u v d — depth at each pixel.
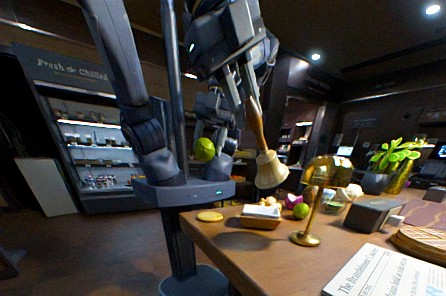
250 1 0.223
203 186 0.731
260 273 0.319
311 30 2.501
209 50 0.223
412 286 0.298
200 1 0.206
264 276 0.312
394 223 0.520
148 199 0.713
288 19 2.327
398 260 0.375
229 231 0.479
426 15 2.120
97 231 2.445
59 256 1.865
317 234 0.497
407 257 0.390
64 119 2.417
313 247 0.424
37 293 1.401
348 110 4.147
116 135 3.031
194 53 0.233
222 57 0.233
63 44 2.374
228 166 0.845
